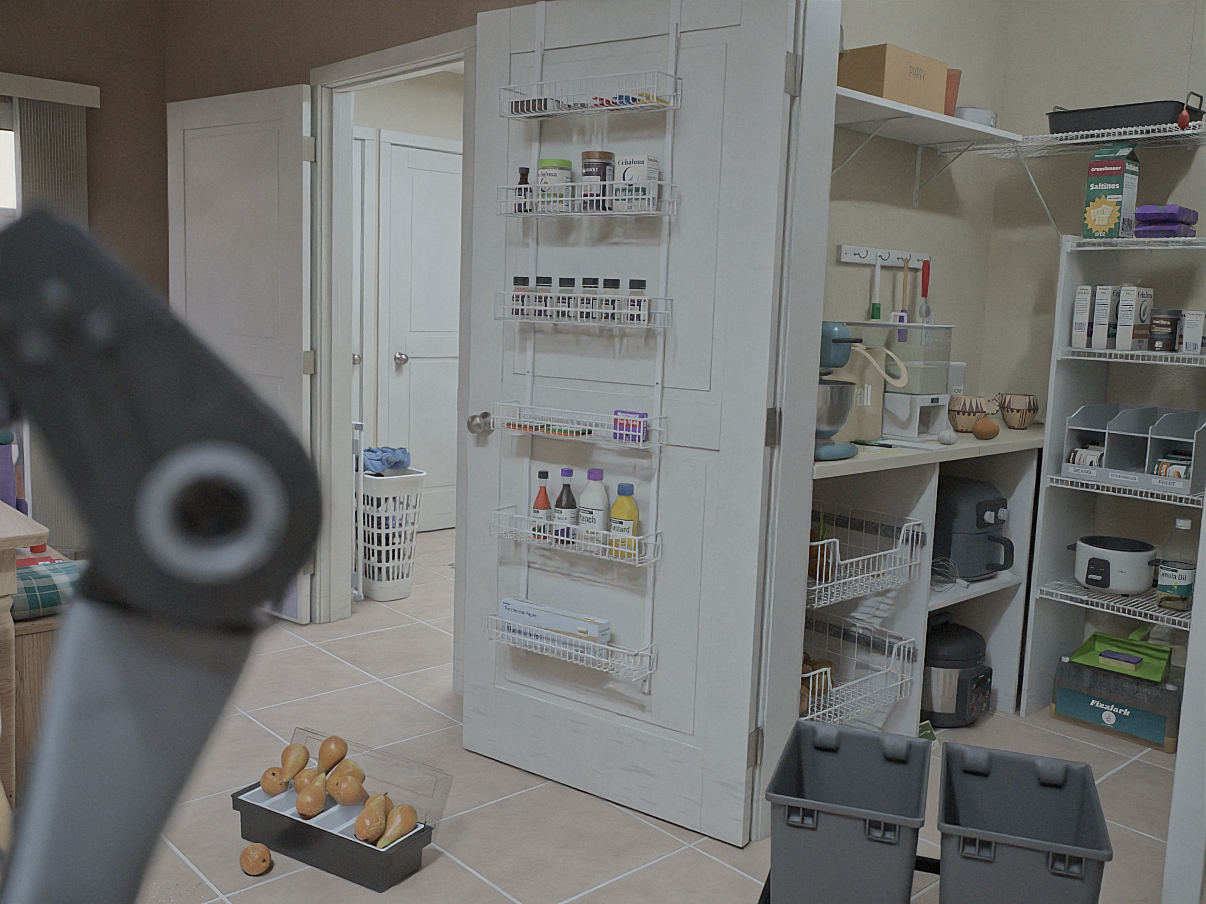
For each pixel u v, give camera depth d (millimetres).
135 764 320
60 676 311
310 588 4267
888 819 1743
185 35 4861
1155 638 3603
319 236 4062
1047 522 3476
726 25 2440
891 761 2075
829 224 3287
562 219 2753
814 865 1801
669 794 2706
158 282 5147
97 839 319
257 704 3407
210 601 310
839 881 1791
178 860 2469
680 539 2628
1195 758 1887
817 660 3242
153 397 298
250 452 309
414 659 3878
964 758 2026
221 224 4310
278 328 4142
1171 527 3545
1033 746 3301
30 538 2342
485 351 2935
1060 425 3457
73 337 289
